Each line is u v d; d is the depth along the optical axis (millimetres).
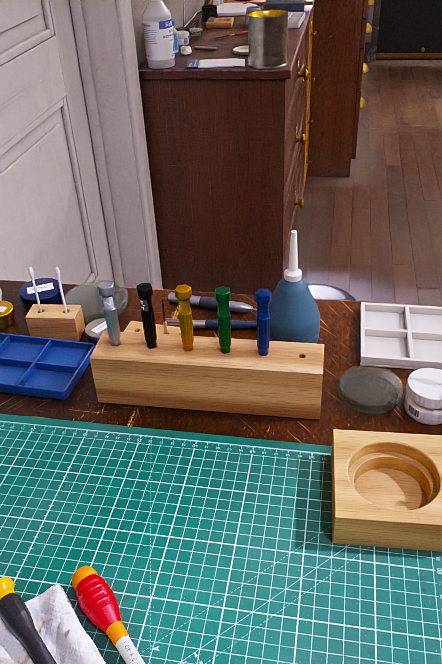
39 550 478
